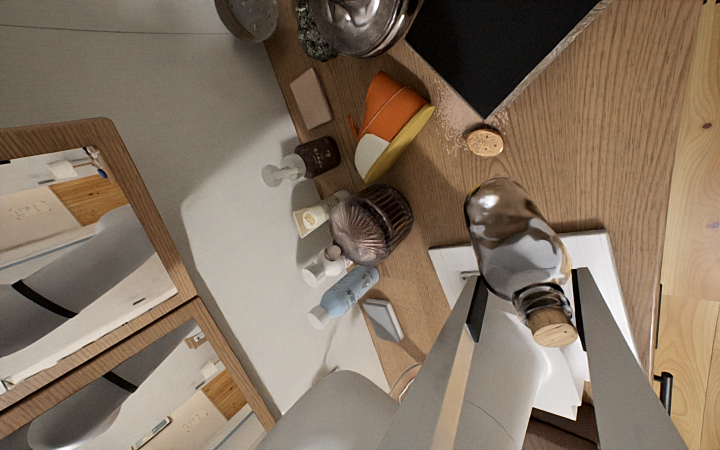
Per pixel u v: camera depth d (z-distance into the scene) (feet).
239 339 1.453
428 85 1.060
